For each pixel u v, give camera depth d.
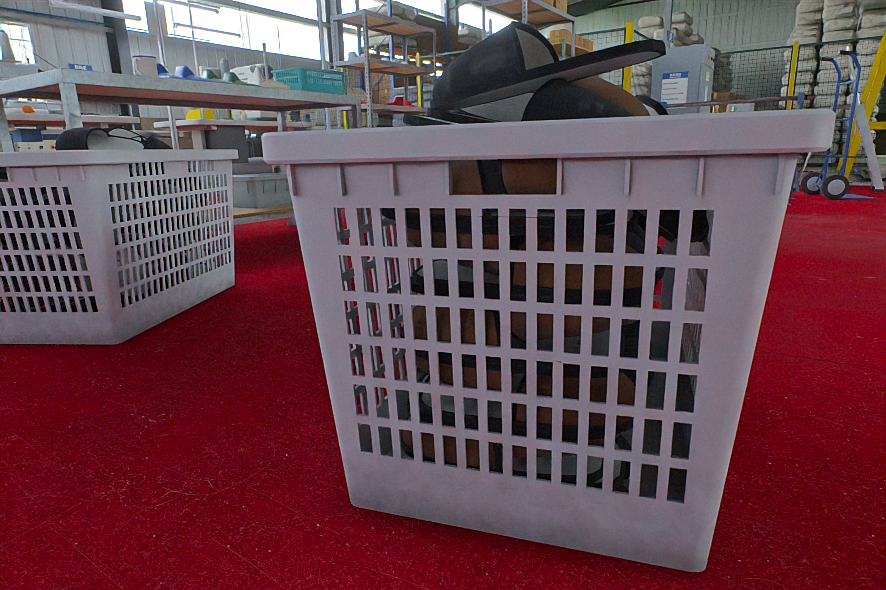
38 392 1.181
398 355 0.941
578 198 0.546
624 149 0.499
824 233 2.916
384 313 0.658
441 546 0.688
